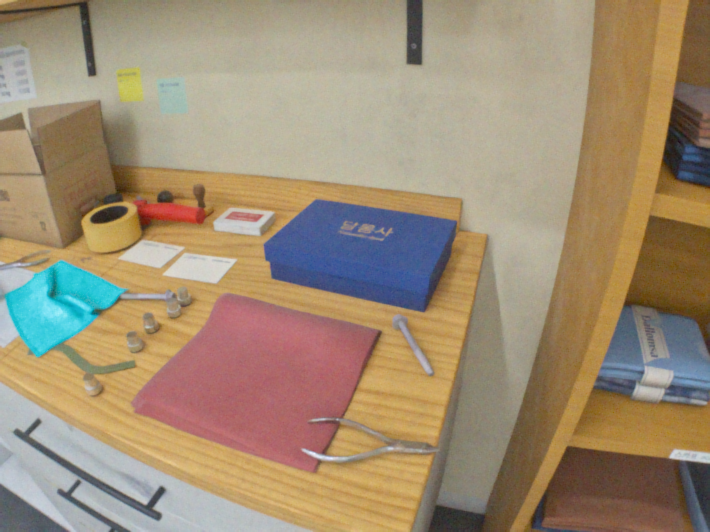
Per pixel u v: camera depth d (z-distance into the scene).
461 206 0.796
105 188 0.884
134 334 0.548
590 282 0.489
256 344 0.562
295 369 0.526
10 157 0.715
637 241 0.375
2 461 1.179
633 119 0.360
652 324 0.615
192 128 0.906
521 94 0.676
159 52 0.840
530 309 0.857
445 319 0.607
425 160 0.785
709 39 0.507
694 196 0.357
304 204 0.882
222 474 0.407
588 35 0.591
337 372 0.516
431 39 0.679
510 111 0.695
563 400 0.514
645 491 0.701
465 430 1.075
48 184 0.732
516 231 0.792
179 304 0.636
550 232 0.771
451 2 0.639
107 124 0.976
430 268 0.600
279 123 0.840
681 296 0.711
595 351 0.444
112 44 0.863
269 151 0.876
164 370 0.520
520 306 0.862
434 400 0.487
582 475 0.760
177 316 0.615
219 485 0.399
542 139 0.699
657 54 0.293
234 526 0.488
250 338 0.570
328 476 0.408
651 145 0.331
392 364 0.537
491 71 0.674
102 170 0.866
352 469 0.415
